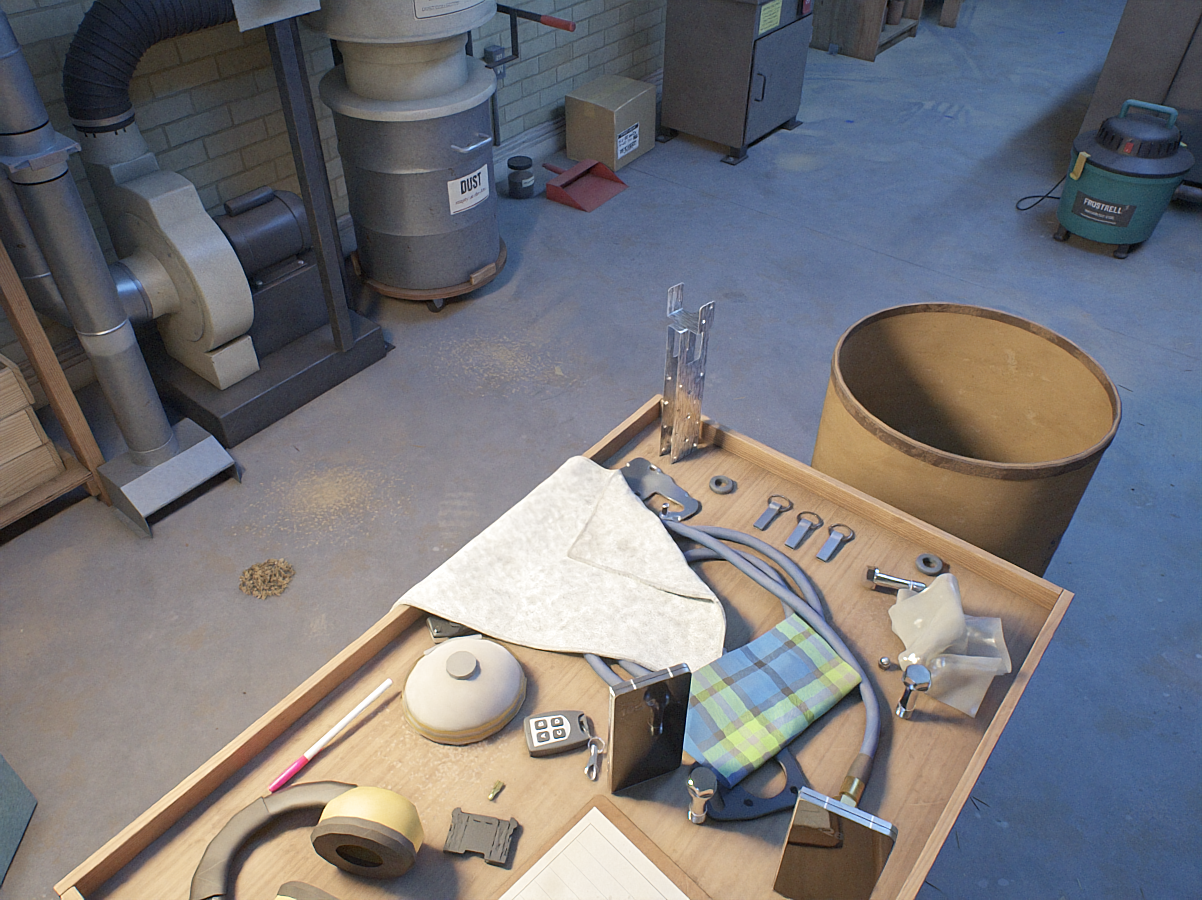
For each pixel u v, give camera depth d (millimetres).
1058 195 3473
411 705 900
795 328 2803
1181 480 2283
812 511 1134
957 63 4582
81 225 1797
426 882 795
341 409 2512
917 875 768
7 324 2386
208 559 2098
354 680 951
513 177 3448
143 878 799
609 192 3507
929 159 3726
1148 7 3048
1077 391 1604
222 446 2388
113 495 2181
